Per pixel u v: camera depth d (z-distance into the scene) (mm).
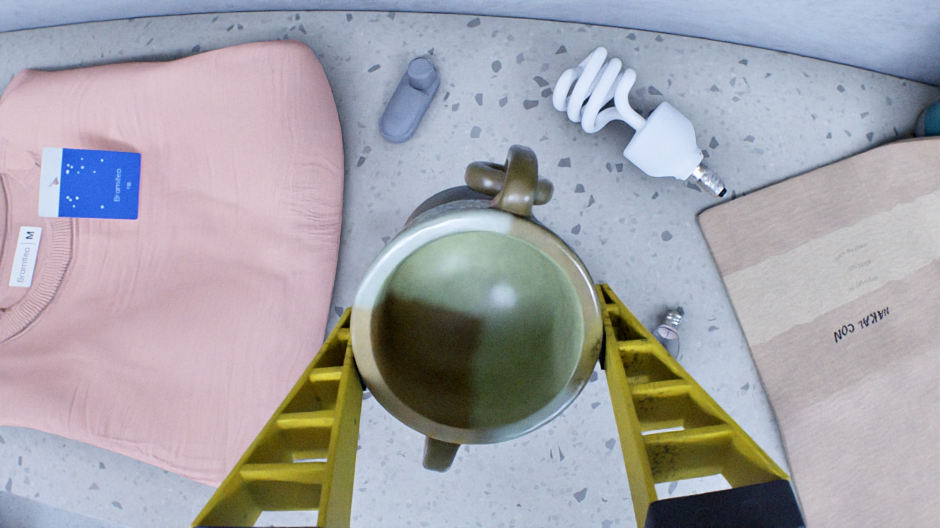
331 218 406
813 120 427
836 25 389
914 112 426
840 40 406
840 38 404
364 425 404
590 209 422
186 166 409
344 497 145
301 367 384
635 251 416
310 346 389
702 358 403
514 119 434
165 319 379
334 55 447
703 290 410
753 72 434
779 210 413
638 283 413
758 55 437
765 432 394
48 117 410
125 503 400
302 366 384
